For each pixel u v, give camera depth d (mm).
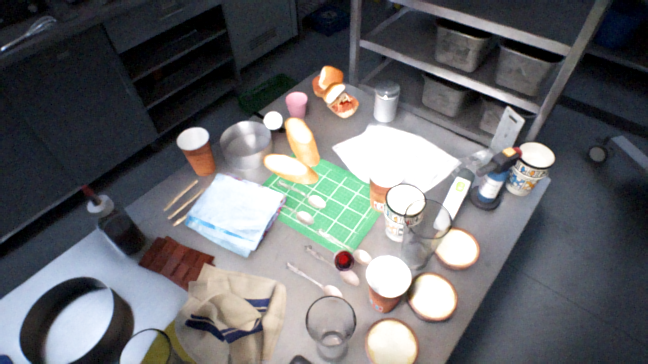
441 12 947
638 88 2578
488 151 1007
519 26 905
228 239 842
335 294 762
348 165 990
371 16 3353
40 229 1979
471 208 889
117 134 2022
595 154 2117
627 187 2021
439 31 1028
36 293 785
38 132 1696
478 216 874
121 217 814
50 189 1892
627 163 2133
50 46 1566
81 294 781
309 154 980
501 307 1626
